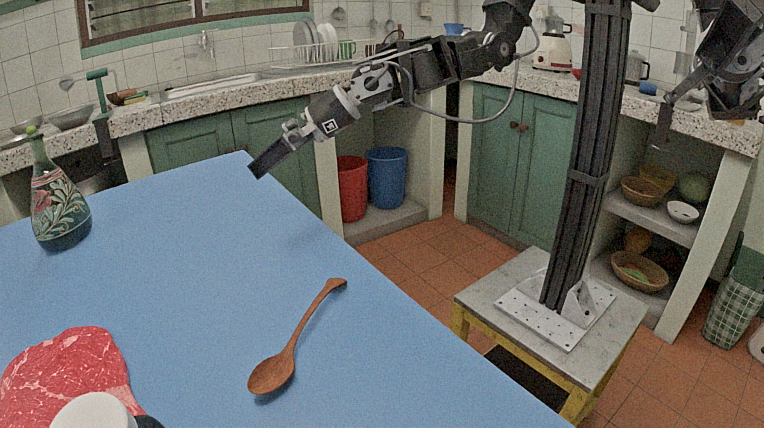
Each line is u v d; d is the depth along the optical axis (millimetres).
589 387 546
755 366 918
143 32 1337
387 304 418
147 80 1399
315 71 1421
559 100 1293
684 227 1087
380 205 2013
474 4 2102
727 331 1000
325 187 1586
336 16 1788
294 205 649
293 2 3480
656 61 1319
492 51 510
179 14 2863
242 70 1660
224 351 347
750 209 1118
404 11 2037
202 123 1163
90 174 1100
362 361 343
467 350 352
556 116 1336
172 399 284
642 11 1281
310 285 450
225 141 1239
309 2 1754
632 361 1086
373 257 1754
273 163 465
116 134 966
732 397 840
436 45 498
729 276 1004
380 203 2005
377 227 1869
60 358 282
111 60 1257
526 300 754
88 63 1194
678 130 909
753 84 239
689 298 1027
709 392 888
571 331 660
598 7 450
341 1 1797
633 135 1337
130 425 113
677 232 1066
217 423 269
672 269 1379
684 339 1127
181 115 1082
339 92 462
